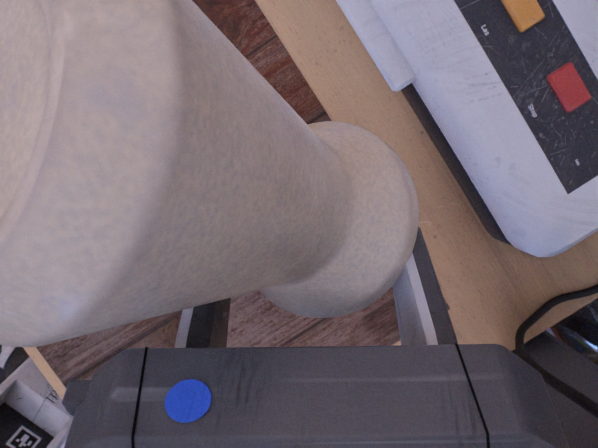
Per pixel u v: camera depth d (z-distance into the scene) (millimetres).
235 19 371
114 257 69
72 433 118
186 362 118
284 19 372
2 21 81
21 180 70
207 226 82
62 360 404
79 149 64
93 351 403
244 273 105
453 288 396
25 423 646
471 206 388
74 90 63
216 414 108
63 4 66
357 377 114
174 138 69
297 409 109
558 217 310
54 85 63
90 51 65
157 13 70
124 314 83
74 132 63
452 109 307
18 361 668
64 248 67
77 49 64
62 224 65
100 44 65
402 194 153
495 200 318
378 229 148
